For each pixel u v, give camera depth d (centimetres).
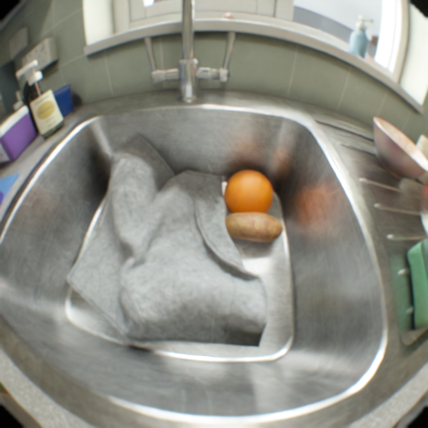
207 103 28.5
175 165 37.4
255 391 9.8
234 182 32.6
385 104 28.1
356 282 13.4
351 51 23.6
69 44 20.1
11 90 19.5
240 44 26.6
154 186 33.4
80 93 33.4
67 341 12.2
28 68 11.5
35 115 19.7
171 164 37.3
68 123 28.8
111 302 23.9
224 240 28.4
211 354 20.7
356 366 7.8
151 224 26.7
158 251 26.1
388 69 27.0
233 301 20.3
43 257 19.2
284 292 26.4
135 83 34.1
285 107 29.8
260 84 34.0
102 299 24.0
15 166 20.7
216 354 20.8
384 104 28.2
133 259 23.6
